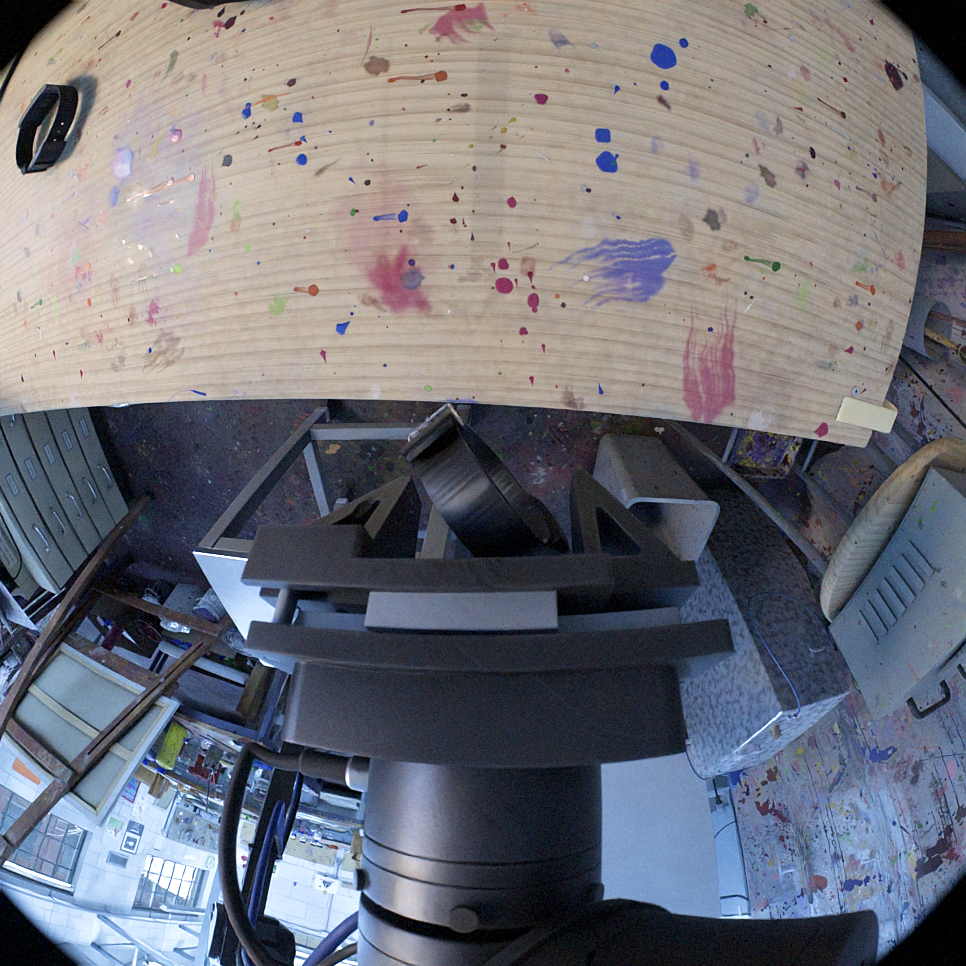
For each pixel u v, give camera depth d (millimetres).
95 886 1619
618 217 158
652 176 144
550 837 54
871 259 139
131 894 2125
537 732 63
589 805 63
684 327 185
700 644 65
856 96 81
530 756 60
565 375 206
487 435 1209
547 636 71
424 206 162
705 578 1015
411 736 64
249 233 167
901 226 120
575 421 1165
